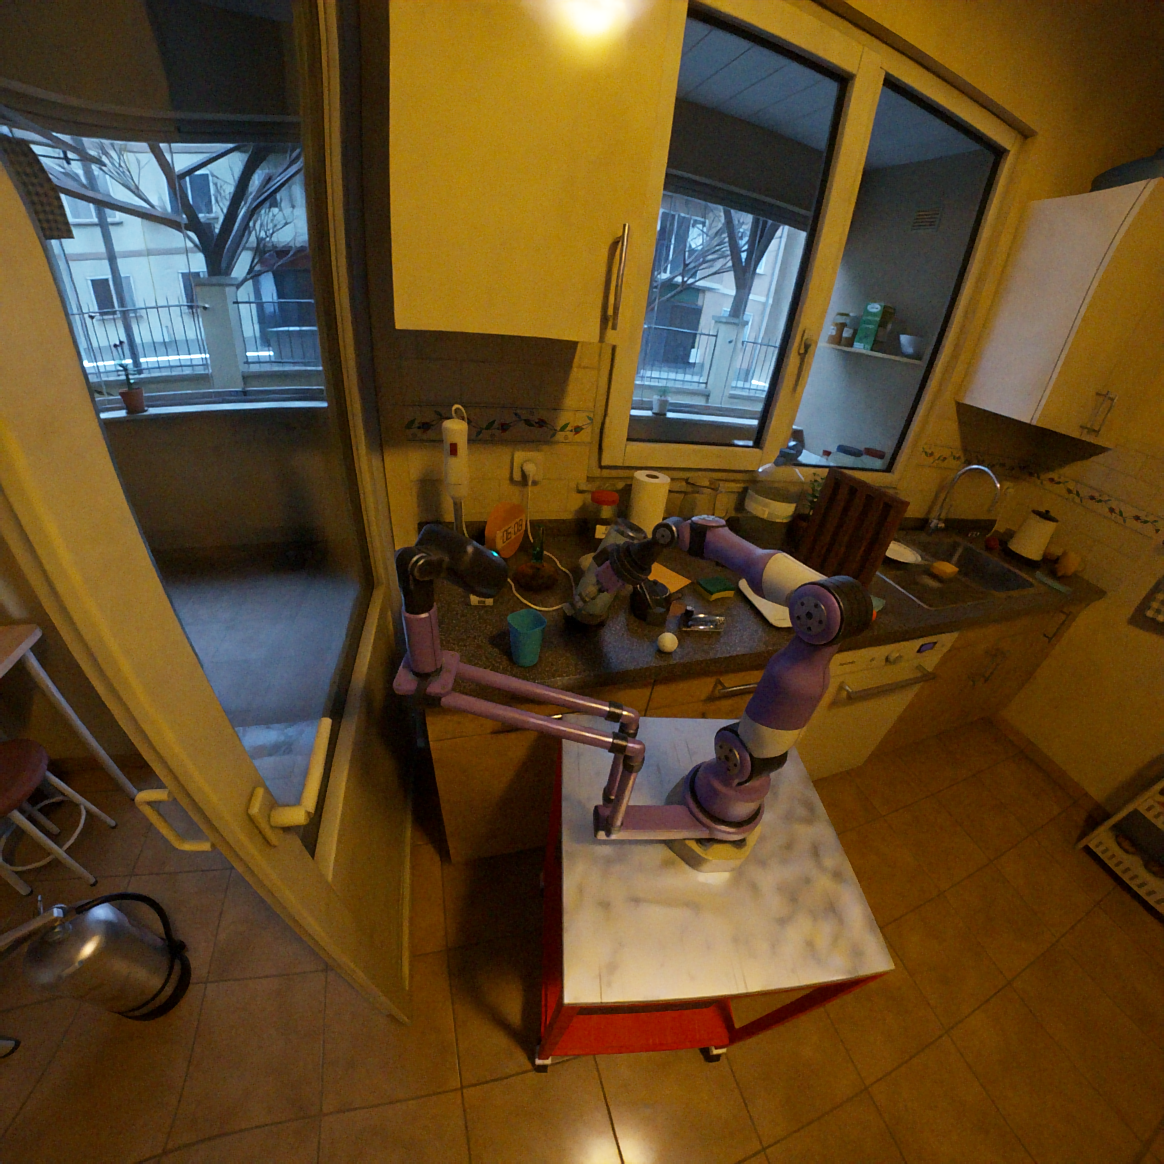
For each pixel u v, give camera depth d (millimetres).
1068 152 1020
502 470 1198
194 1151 675
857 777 1732
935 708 1606
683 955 508
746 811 553
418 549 395
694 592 1141
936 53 813
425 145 542
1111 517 1488
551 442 1191
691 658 914
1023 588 1509
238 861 437
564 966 489
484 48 484
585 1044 816
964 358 1383
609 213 658
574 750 767
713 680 1035
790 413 1345
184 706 298
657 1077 902
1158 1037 934
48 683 992
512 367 1054
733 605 1106
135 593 252
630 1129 808
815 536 1181
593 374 1116
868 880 1360
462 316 694
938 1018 990
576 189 626
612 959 500
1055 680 1750
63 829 1154
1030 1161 751
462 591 1038
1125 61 922
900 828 1533
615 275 717
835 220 1031
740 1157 761
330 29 554
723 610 1082
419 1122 782
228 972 963
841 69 815
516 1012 1006
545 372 1082
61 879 1035
